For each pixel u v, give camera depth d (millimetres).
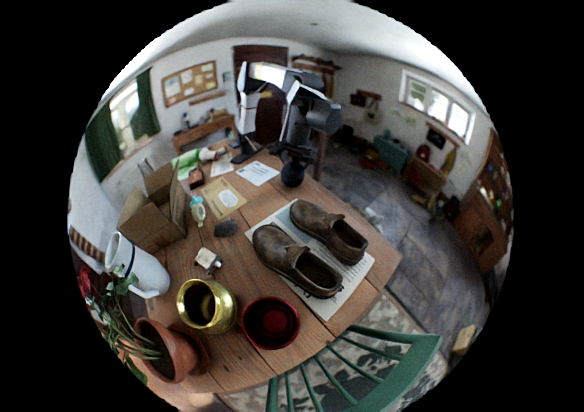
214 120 1373
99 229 493
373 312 757
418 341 104
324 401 288
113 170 753
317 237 324
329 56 1461
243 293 262
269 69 213
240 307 241
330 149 2378
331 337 199
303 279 225
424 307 665
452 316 428
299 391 386
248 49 911
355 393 294
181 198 413
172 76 617
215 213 404
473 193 689
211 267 276
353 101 2087
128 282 80
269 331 209
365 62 1219
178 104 1024
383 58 870
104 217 652
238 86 309
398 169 1877
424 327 528
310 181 498
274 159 608
